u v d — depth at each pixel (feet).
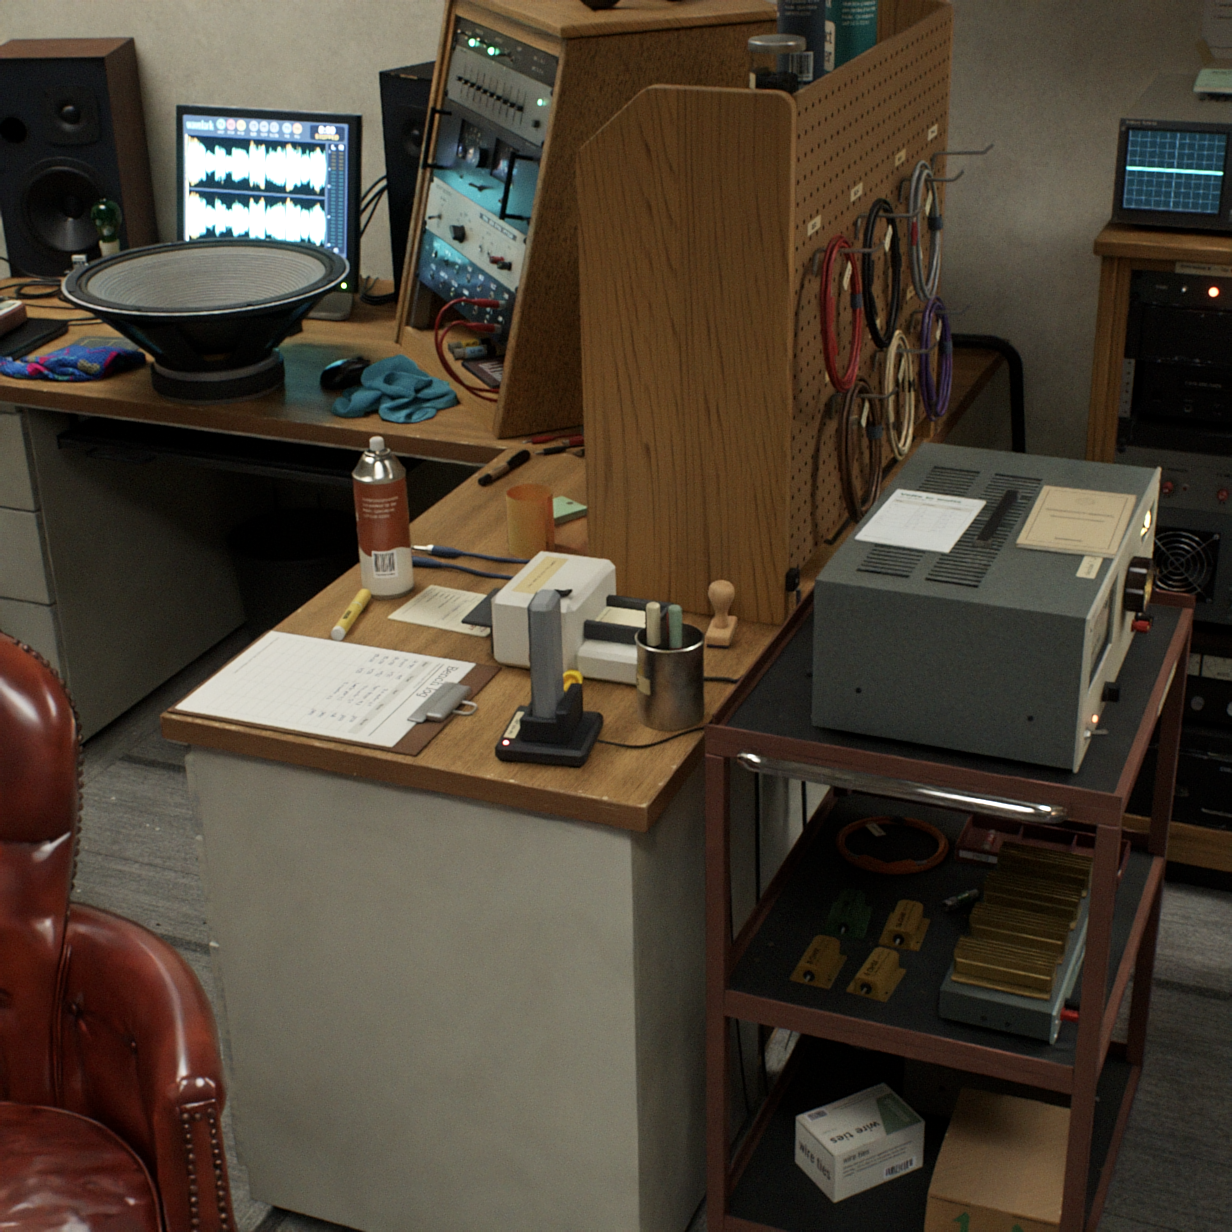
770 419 7.722
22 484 11.428
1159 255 9.254
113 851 11.253
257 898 7.756
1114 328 9.531
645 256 7.646
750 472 7.848
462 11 10.851
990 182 11.441
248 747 7.387
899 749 6.734
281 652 7.925
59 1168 6.388
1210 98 9.832
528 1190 7.833
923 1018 7.164
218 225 12.128
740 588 8.078
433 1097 7.827
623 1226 7.714
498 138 10.385
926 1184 7.919
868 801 8.551
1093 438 9.770
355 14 12.545
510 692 7.604
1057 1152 7.589
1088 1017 6.712
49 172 12.813
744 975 7.424
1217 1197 8.524
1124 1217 8.425
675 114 7.369
